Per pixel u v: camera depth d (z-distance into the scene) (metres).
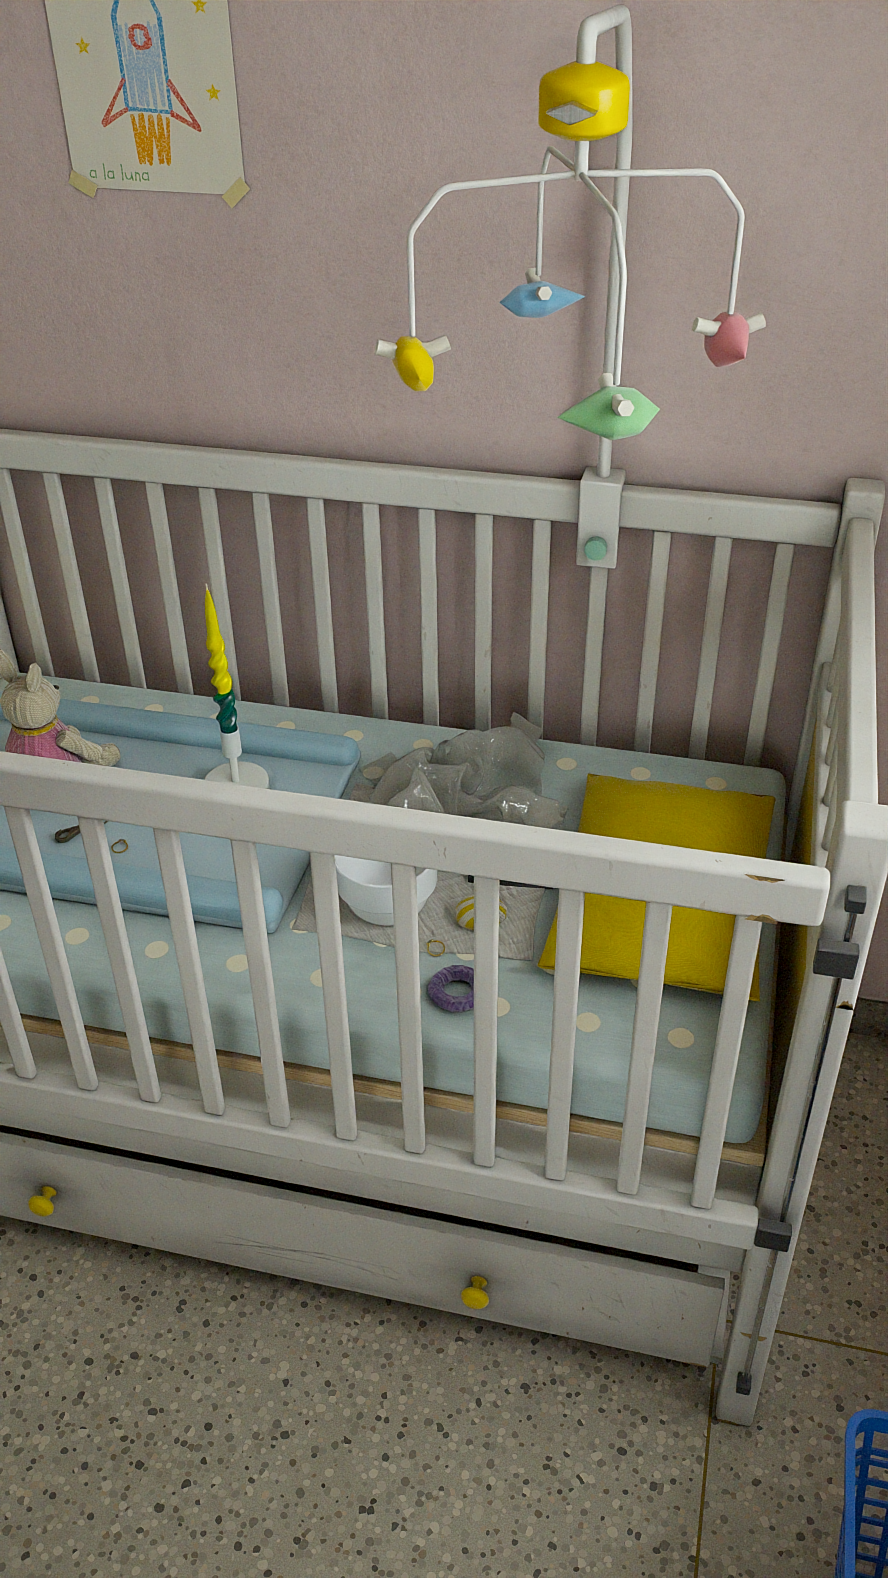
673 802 1.664
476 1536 1.559
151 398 1.785
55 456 1.824
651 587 1.736
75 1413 1.681
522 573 1.808
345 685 1.989
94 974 1.528
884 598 1.707
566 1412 1.673
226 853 1.660
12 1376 1.720
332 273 1.627
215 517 1.831
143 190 1.622
